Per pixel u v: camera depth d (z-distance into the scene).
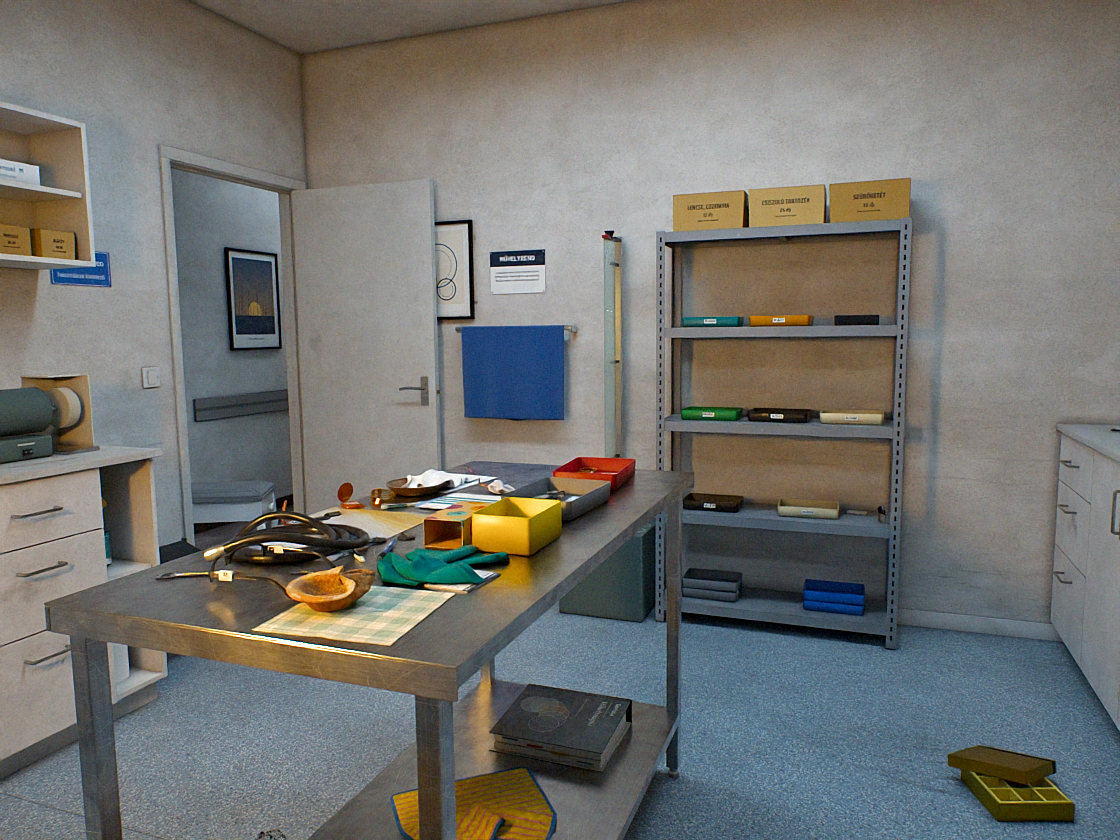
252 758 2.459
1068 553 3.037
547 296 3.949
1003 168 3.200
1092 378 3.170
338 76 4.233
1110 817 2.117
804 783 2.291
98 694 1.213
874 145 3.357
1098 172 3.089
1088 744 2.489
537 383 3.918
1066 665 3.073
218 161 3.761
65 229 2.887
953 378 3.346
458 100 4.004
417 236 4.031
